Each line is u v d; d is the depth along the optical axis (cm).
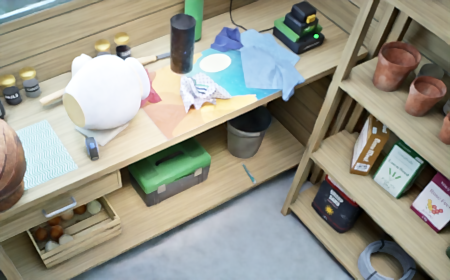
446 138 155.4
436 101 155.7
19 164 137.4
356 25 155.4
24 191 153.8
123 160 160.5
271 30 195.7
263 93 176.3
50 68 183.4
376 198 195.9
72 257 217.6
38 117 171.0
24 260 217.0
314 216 240.4
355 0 188.7
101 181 166.6
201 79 178.2
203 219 254.1
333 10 200.9
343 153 208.7
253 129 249.2
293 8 181.3
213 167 244.6
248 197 261.4
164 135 165.9
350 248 230.4
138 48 190.5
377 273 213.8
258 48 186.0
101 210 230.4
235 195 236.2
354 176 202.0
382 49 165.3
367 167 197.0
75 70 166.1
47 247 213.1
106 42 176.7
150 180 217.5
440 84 158.4
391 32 171.9
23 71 168.7
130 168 224.0
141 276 236.6
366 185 199.5
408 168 182.3
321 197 231.0
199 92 170.7
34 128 168.1
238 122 247.1
